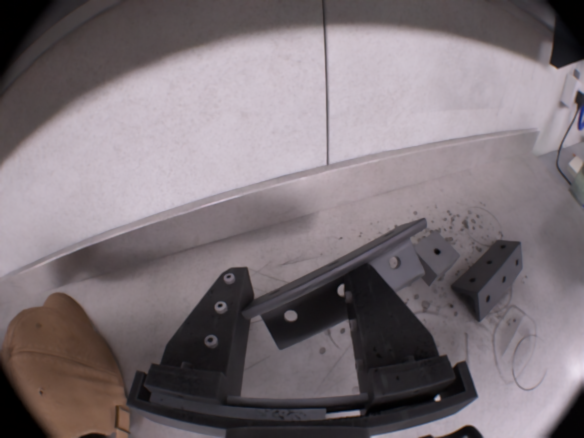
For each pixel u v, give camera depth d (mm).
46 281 247
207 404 80
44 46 79
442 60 221
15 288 223
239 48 172
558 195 311
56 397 94
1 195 144
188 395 76
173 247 290
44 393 86
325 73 214
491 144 333
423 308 232
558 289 205
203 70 176
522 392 144
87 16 86
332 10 163
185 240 288
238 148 244
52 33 76
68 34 91
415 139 303
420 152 299
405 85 238
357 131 270
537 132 353
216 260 289
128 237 254
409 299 241
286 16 161
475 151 333
